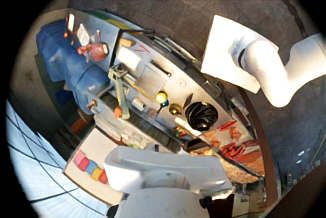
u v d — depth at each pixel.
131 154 0.146
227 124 0.916
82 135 3.761
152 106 0.820
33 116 1.046
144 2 0.723
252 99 1.273
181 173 0.111
